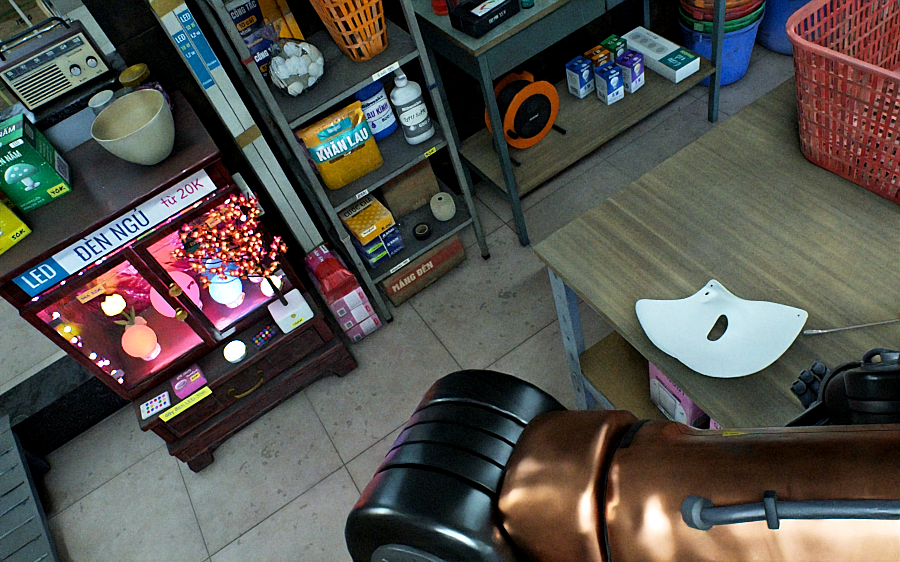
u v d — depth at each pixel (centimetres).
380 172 191.3
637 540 27.6
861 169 90.3
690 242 94.6
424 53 172.7
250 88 179.8
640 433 30.4
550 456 30.9
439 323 222.0
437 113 187.1
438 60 217.4
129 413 232.6
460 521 31.0
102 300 203.8
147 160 155.6
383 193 215.4
